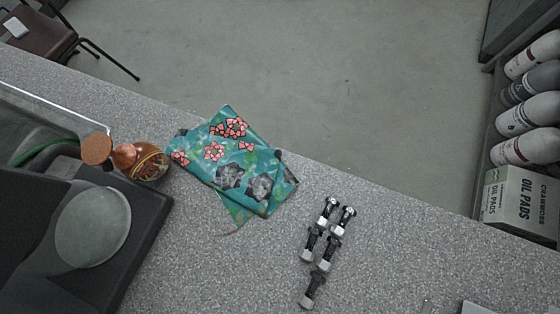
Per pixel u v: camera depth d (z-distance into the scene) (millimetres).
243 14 1758
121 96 516
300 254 377
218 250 403
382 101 1459
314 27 1676
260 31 1697
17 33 1160
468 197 1249
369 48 1589
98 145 318
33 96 527
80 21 1847
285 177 420
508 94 1199
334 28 1661
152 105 503
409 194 1274
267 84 1552
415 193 1274
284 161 445
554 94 980
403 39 1593
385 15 1668
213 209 425
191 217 423
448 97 1438
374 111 1441
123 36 1768
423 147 1350
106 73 1669
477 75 1472
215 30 1727
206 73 1612
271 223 411
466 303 336
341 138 1400
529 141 965
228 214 421
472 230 387
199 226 417
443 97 1440
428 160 1325
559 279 358
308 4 1747
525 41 1221
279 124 1456
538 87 1069
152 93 1590
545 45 1091
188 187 441
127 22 1811
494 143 1180
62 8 1906
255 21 1729
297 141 1413
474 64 1498
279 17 1726
